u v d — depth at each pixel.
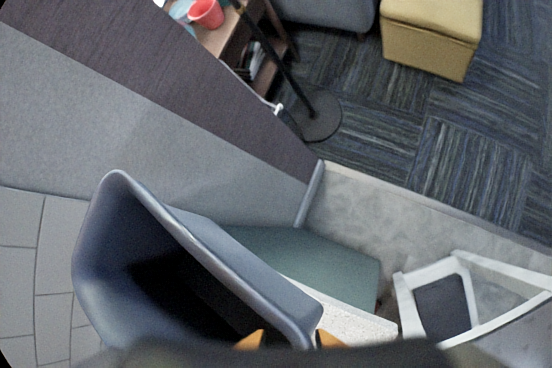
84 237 0.207
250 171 0.732
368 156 1.258
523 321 0.268
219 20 0.863
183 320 0.247
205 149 0.541
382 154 1.238
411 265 1.123
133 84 0.342
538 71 0.999
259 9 0.981
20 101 0.199
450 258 0.953
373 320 0.335
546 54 0.980
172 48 0.377
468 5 0.789
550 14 0.964
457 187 1.106
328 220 1.272
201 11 0.869
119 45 0.295
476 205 1.064
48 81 0.225
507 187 1.019
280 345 0.264
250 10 0.939
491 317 0.946
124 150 0.368
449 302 0.832
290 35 1.487
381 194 1.214
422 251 1.117
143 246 0.260
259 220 0.887
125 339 0.184
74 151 0.291
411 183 1.178
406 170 1.193
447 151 1.142
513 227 0.983
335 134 1.322
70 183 0.297
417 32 0.939
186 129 0.474
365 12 1.045
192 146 0.504
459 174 1.110
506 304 0.930
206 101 0.494
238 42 0.961
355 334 0.330
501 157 1.047
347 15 1.084
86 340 0.356
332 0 1.017
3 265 0.206
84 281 0.208
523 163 1.001
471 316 0.869
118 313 0.204
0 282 0.201
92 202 0.206
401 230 1.162
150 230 0.259
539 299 0.286
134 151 0.386
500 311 0.935
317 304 0.247
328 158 1.316
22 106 0.204
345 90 1.338
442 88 1.183
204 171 0.561
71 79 0.253
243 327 0.281
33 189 0.245
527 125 1.009
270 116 0.725
